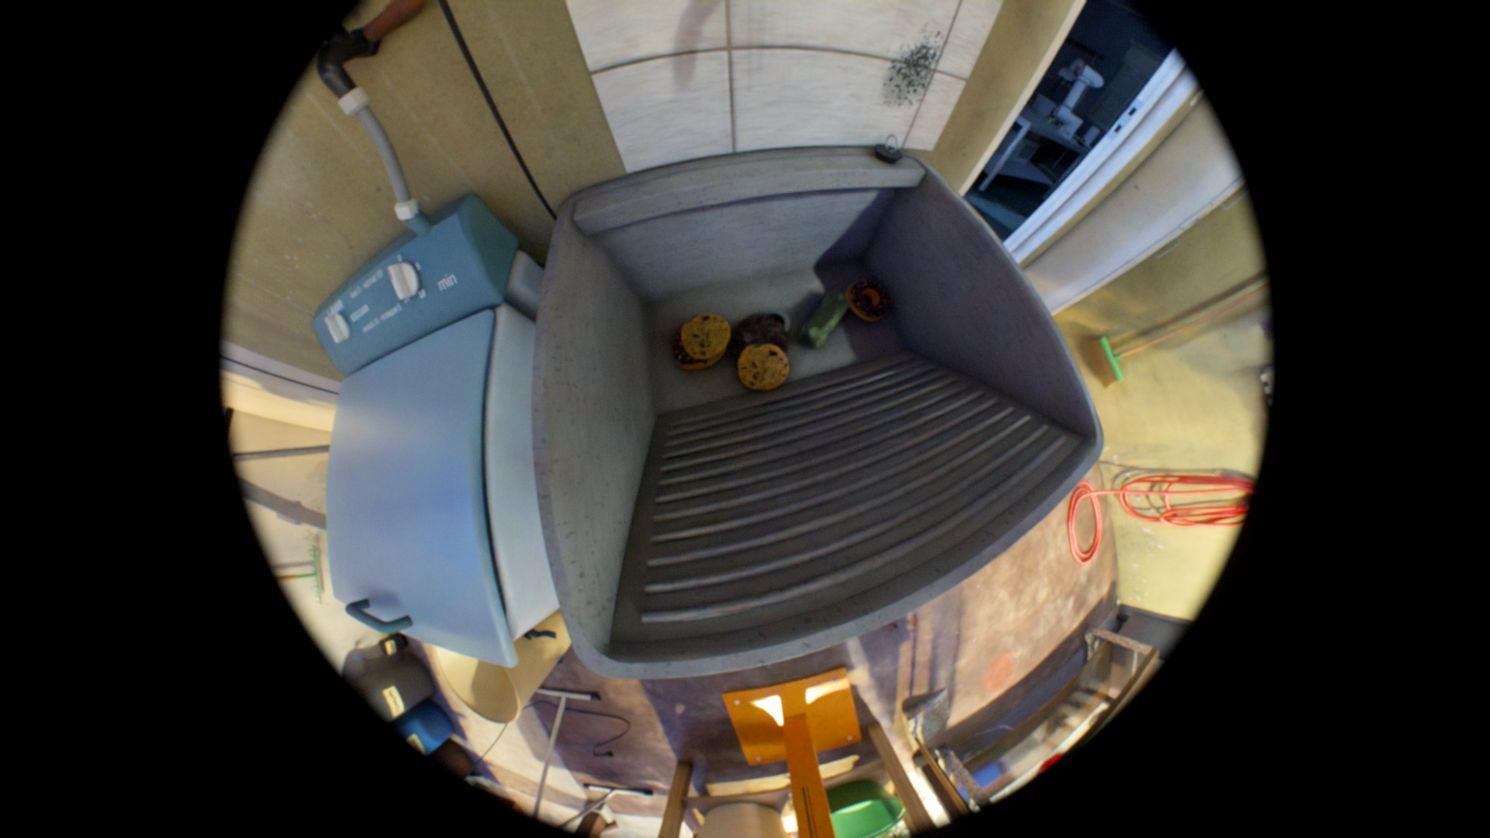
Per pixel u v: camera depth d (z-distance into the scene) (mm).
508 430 212
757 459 297
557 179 274
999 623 584
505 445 202
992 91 235
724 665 110
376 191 144
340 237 144
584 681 532
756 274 559
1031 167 1728
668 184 287
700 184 286
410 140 131
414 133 128
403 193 130
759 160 315
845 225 471
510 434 213
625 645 119
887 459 256
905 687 519
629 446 302
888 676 556
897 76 228
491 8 76
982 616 617
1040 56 155
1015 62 179
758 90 239
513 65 133
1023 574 665
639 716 479
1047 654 431
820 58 207
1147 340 552
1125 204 428
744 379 457
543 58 141
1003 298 266
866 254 562
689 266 479
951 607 661
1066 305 850
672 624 137
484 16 79
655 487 284
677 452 335
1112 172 382
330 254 145
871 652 616
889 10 148
